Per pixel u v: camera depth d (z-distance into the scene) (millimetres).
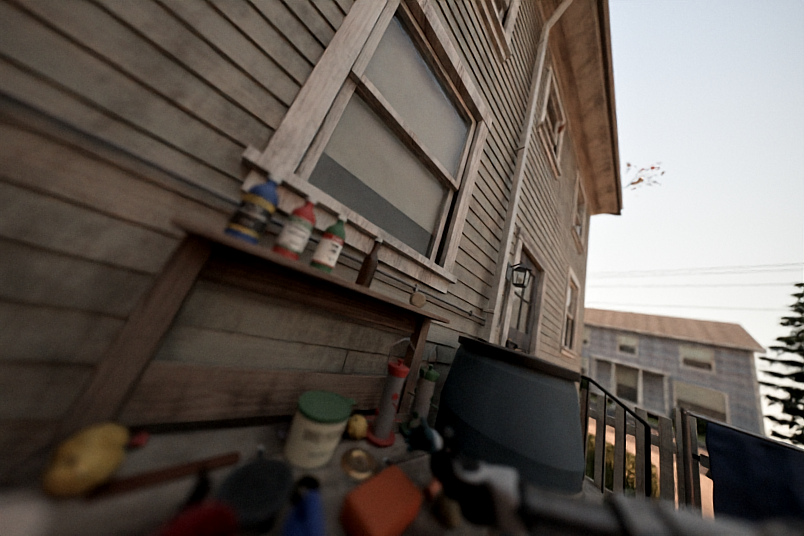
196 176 542
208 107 556
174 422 470
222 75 576
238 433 499
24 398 389
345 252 819
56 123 410
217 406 518
